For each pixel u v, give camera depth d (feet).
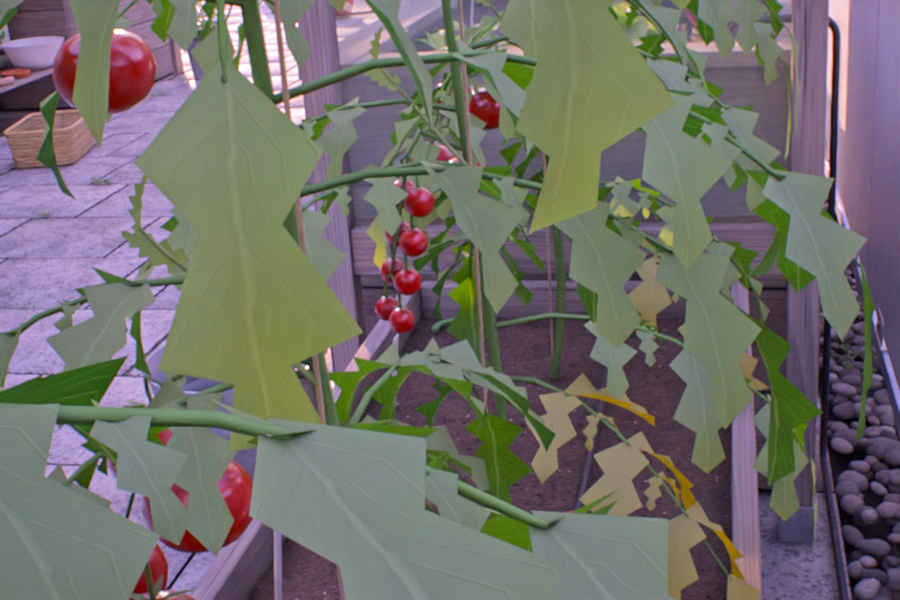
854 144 9.546
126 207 13.194
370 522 0.841
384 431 1.018
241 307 1.071
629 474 3.350
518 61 2.035
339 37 23.906
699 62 3.942
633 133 6.127
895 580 5.822
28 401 0.918
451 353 2.866
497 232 2.051
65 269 11.294
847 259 1.985
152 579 2.355
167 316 9.943
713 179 1.981
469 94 4.234
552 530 0.979
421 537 0.836
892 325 7.359
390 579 0.818
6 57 17.837
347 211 3.292
